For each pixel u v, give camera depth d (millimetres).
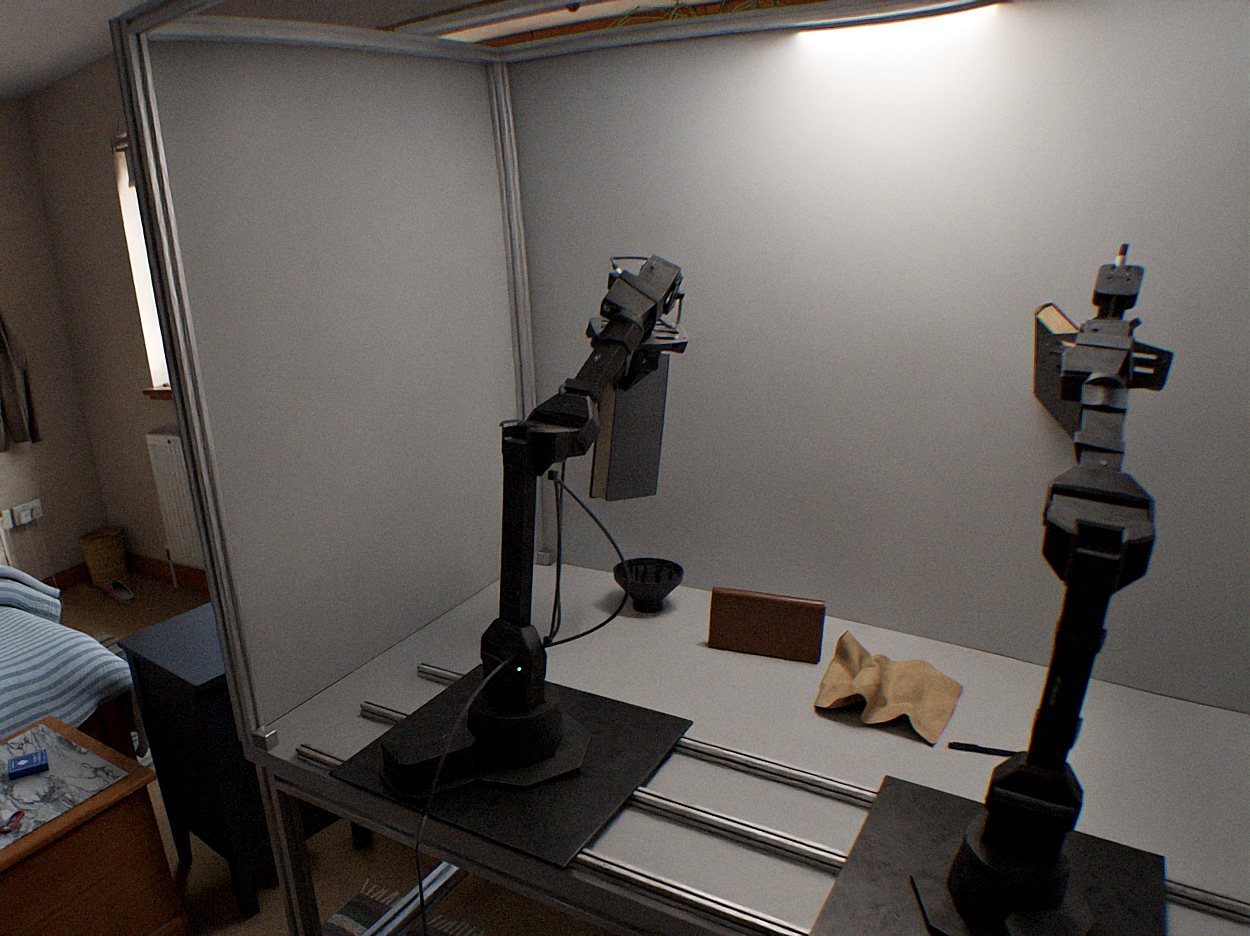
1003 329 1139
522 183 1605
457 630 1706
